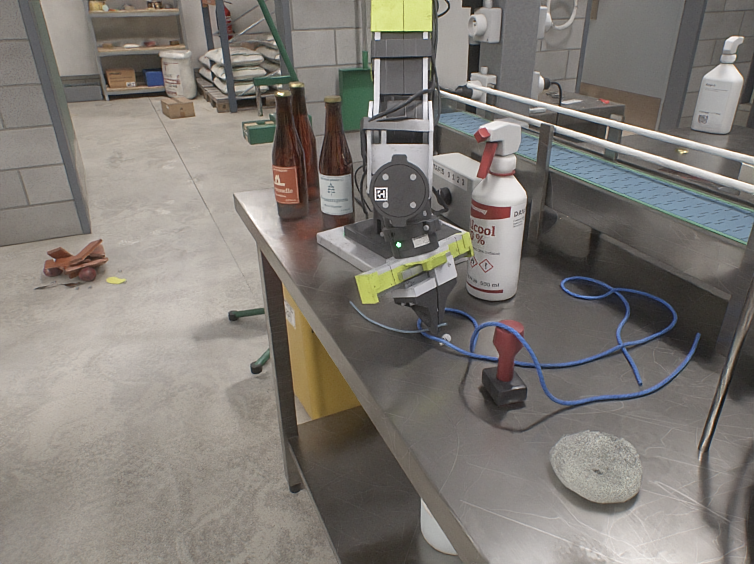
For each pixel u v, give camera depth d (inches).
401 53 25.41
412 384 24.96
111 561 54.81
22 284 105.08
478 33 53.66
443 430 22.40
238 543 56.39
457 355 26.87
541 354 26.90
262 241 40.01
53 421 72.28
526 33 54.38
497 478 20.24
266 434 69.85
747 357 26.60
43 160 116.69
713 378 25.23
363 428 59.33
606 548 17.75
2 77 108.27
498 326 22.75
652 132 33.58
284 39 127.00
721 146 59.71
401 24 25.65
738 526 18.45
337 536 47.86
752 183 48.12
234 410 73.80
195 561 54.70
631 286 32.79
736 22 182.58
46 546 56.35
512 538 18.07
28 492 62.30
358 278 24.65
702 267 27.22
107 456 66.86
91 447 68.18
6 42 106.38
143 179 160.45
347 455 55.97
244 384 78.54
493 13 52.61
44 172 117.64
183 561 54.71
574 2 154.29
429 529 46.33
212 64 261.99
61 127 115.42
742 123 199.74
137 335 89.65
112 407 74.53
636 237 30.47
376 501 51.02
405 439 21.98
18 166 115.28
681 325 29.08
